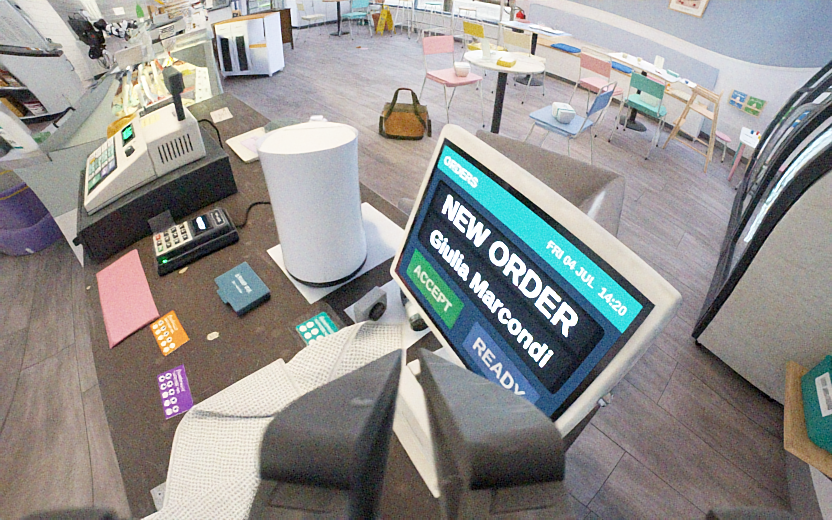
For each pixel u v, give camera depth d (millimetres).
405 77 4441
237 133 1143
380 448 103
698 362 1543
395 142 3074
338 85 4195
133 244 736
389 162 2823
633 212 2467
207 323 594
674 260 2105
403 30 6999
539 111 2532
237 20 4031
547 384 263
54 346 1453
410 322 586
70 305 1670
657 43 3707
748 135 2869
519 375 283
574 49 4447
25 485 1026
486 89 4202
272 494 59
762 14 2776
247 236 762
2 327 1521
